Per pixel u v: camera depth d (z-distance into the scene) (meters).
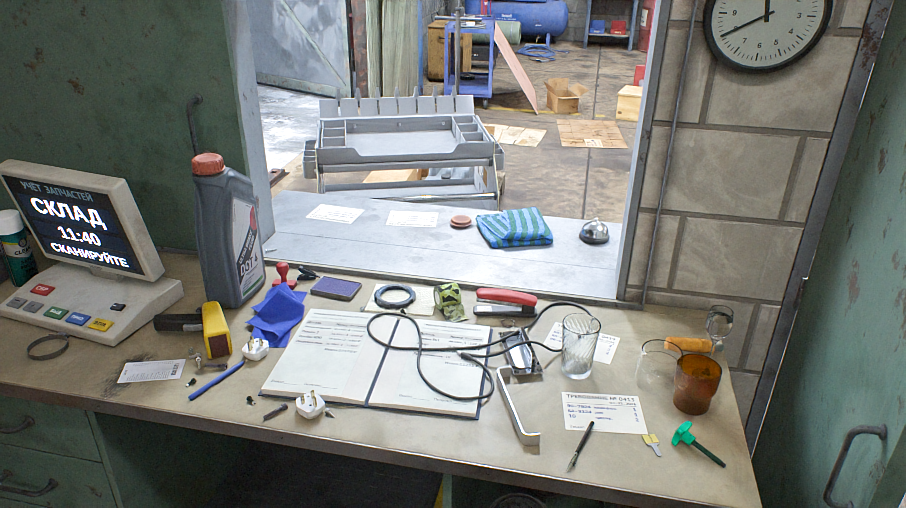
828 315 1.287
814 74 1.282
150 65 1.548
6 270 1.640
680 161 1.416
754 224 1.446
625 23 9.437
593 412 1.245
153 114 1.608
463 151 2.440
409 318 1.493
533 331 1.479
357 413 1.236
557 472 1.113
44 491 1.453
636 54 9.048
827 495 1.037
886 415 0.966
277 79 7.051
